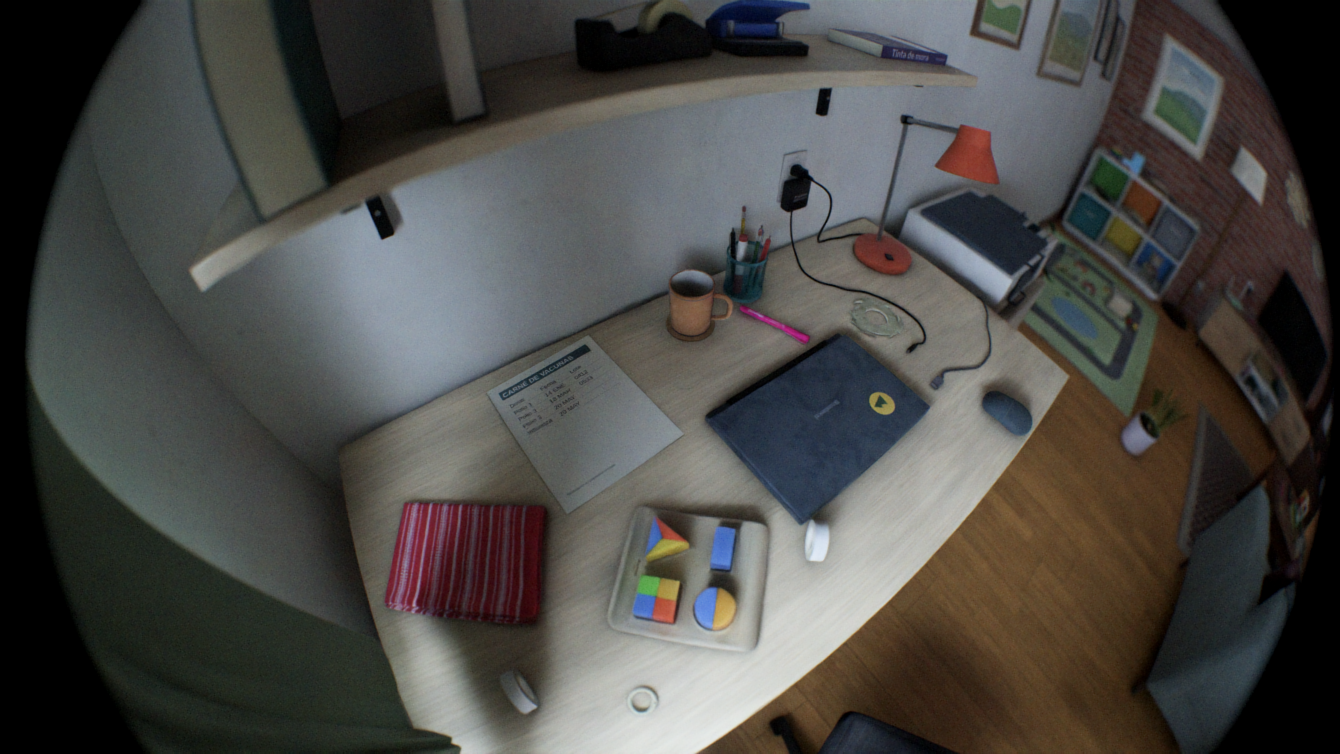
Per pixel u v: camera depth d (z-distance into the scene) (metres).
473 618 0.503
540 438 0.692
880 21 0.714
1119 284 2.359
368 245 0.515
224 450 0.413
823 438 0.670
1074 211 2.668
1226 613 0.525
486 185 0.568
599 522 0.608
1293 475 1.039
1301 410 0.955
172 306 0.351
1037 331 1.965
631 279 0.858
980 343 0.846
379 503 0.604
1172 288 2.275
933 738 0.905
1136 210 2.336
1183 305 2.219
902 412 0.701
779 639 0.506
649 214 0.774
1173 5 1.007
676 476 0.656
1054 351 1.887
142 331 0.282
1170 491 1.318
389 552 0.556
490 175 0.562
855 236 1.081
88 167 0.134
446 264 0.611
